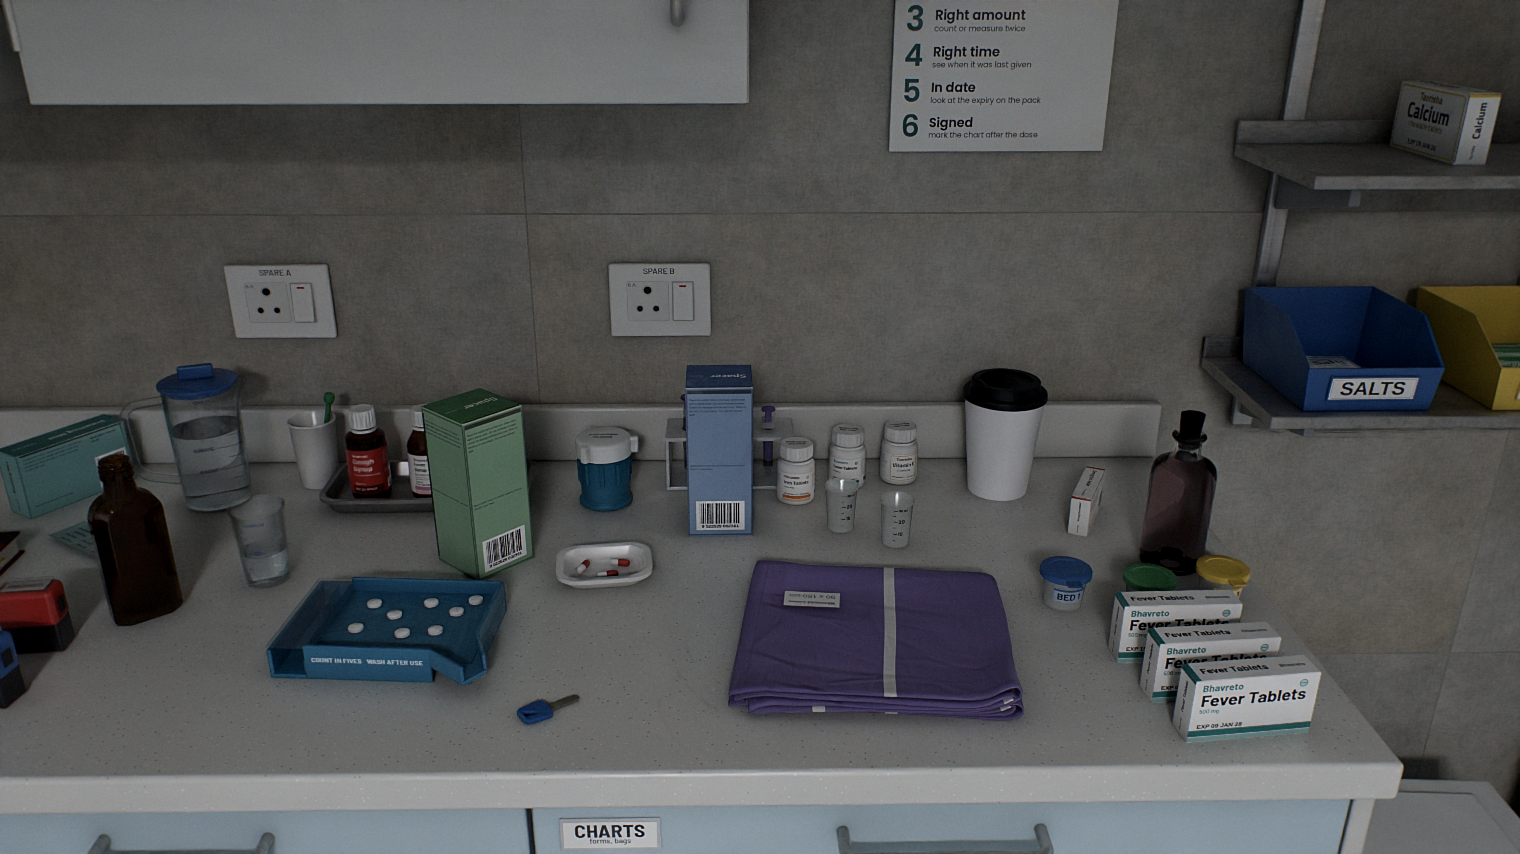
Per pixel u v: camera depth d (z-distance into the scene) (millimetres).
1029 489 1368
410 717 967
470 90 981
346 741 938
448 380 1419
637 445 1310
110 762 914
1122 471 1414
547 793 908
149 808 907
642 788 908
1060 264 1377
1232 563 1129
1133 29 1278
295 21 958
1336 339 1375
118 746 932
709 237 1358
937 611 1097
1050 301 1394
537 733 948
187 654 1052
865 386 1431
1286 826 958
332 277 1368
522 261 1365
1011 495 1337
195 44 964
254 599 1140
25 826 936
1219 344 1397
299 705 982
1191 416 1137
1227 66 1295
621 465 1302
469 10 957
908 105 1299
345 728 953
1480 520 1516
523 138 1311
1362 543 1526
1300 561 1534
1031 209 1352
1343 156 1232
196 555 1221
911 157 1327
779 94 1298
